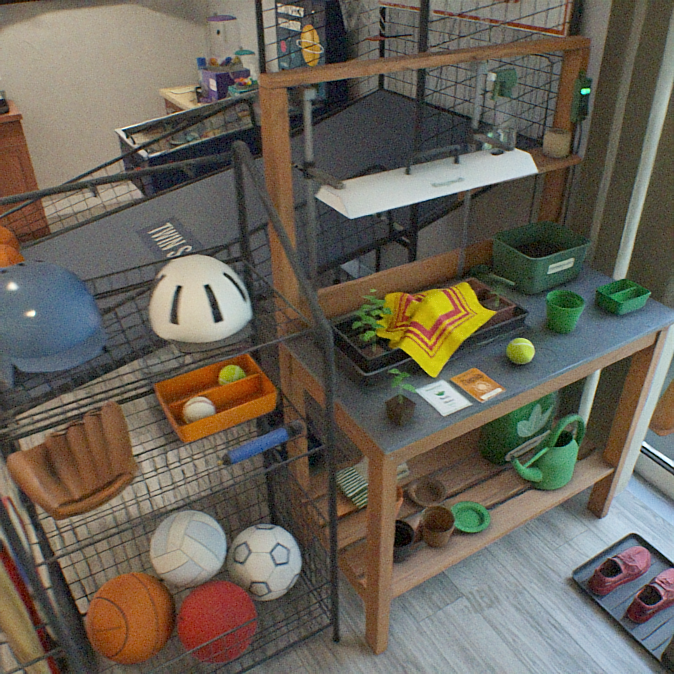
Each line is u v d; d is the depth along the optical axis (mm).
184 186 2599
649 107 1702
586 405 2291
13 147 3895
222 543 1770
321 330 1273
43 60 4128
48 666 1383
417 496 2014
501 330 1674
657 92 1671
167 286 1251
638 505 2289
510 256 1869
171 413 1491
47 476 1291
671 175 1706
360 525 1926
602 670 1781
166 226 2333
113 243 2296
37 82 4172
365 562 1814
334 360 1605
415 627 1912
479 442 2176
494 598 1989
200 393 1513
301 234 2125
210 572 1732
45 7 3987
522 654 1830
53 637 1890
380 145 2508
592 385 2242
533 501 1991
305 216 2222
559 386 1654
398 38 2680
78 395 2876
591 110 2031
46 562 1179
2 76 4048
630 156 1797
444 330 1564
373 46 2945
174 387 1574
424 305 1588
